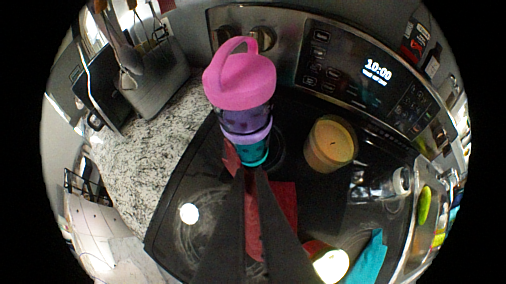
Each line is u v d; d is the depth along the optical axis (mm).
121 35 105
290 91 331
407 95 122
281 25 165
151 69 273
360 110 215
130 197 239
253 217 108
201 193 256
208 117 364
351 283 107
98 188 998
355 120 297
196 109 371
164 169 283
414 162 229
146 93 291
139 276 154
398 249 114
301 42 174
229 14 172
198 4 244
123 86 219
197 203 245
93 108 207
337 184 251
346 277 125
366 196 226
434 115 84
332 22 125
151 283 165
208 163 289
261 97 103
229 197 67
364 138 295
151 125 354
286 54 207
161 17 291
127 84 224
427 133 122
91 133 373
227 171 279
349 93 203
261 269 175
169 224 217
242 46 225
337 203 231
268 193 70
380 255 124
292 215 216
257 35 161
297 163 281
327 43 154
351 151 229
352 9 137
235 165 127
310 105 335
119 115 330
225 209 59
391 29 108
